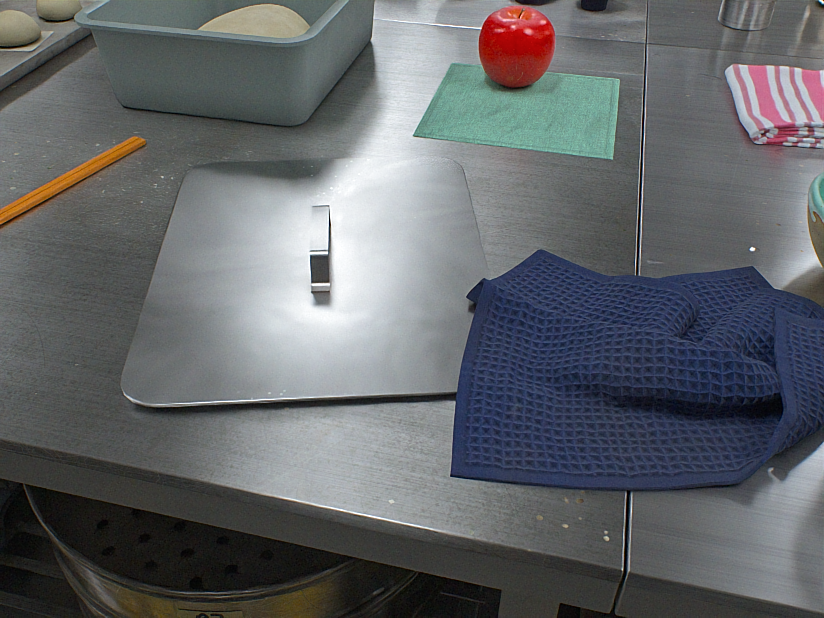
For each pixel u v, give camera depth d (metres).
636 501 0.462
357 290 0.604
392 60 0.982
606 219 0.699
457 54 0.998
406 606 0.917
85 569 0.798
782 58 0.990
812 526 0.448
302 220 0.680
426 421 0.510
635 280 0.600
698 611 0.432
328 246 0.649
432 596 0.980
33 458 0.503
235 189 0.720
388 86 0.920
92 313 0.595
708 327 0.579
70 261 0.647
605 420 0.507
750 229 0.687
